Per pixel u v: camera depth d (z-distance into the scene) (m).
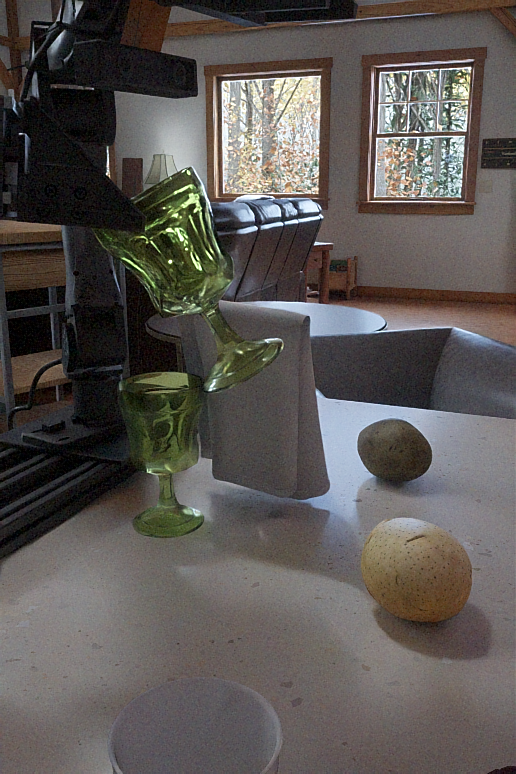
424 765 0.437
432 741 0.456
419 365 2.052
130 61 0.572
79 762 0.440
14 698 0.494
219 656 0.538
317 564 0.669
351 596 0.617
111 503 0.798
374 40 7.213
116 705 0.488
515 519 0.759
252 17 0.570
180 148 8.262
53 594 0.620
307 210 5.558
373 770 0.433
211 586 0.633
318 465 0.771
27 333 4.091
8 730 0.465
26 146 0.473
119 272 2.686
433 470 0.890
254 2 0.514
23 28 8.651
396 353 2.045
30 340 4.099
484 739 0.457
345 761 0.440
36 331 4.079
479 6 6.717
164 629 0.571
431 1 6.857
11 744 0.454
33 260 2.447
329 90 7.472
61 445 0.845
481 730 0.465
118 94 8.392
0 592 0.624
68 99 0.848
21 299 4.001
